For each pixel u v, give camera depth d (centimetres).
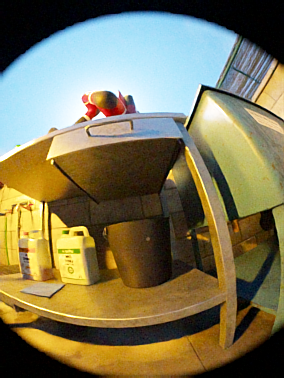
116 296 28.9
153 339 24.1
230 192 31.7
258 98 57.7
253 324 14.3
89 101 56.0
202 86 28.3
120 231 38.8
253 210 23.3
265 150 18.1
